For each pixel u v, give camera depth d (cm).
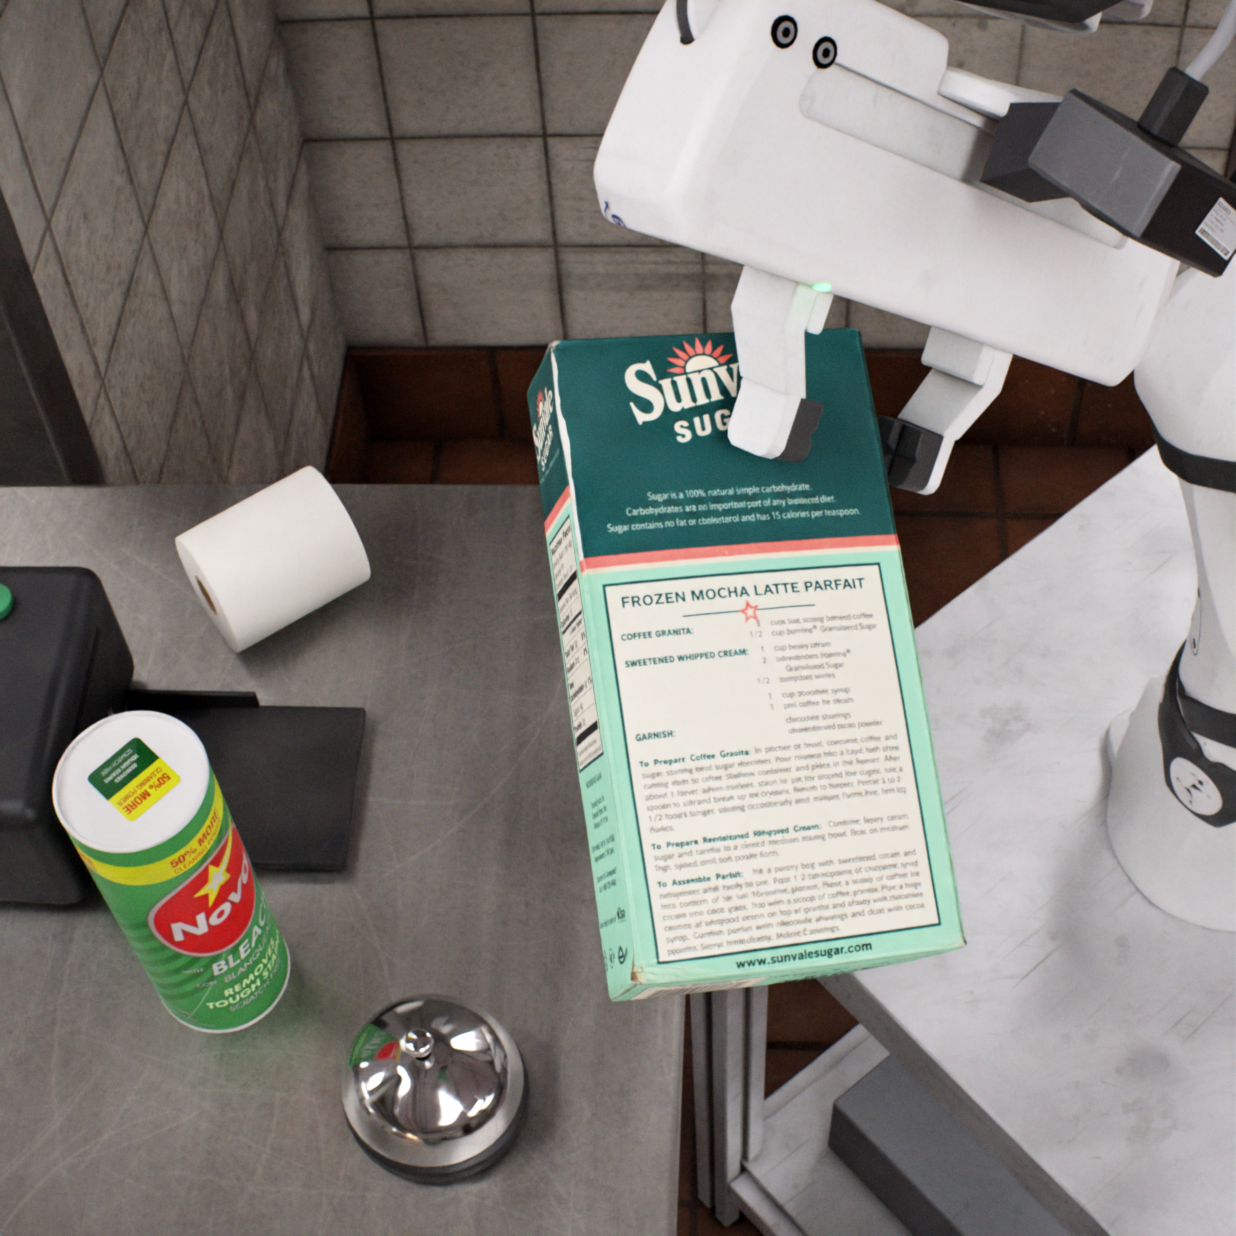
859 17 48.0
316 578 102.3
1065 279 56.2
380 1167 88.5
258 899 88.3
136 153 141.4
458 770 100.5
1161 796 109.6
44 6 120.2
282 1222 87.0
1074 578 127.3
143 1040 92.4
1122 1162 104.6
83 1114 90.2
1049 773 119.1
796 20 46.7
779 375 52.0
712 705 52.2
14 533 110.6
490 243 206.2
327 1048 92.0
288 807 98.5
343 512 102.3
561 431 53.6
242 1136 89.5
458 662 104.3
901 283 52.0
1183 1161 104.4
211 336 164.1
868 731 53.1
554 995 93.2
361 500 110.8
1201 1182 103.6
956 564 218.4
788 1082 170.2
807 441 53.2
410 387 224.0
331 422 212.9
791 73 47.2
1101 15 54.6
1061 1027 109.5
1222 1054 107.9
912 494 224.2
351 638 105.4
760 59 46.5
